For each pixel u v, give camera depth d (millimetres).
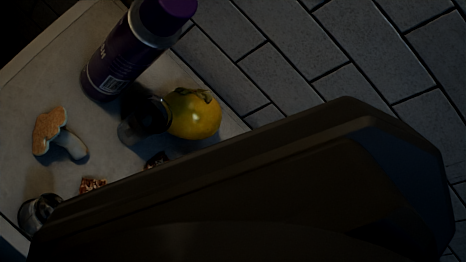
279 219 82
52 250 109
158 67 639
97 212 115
